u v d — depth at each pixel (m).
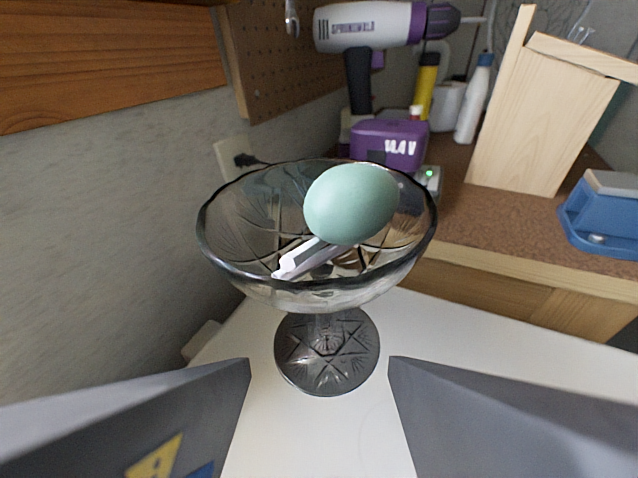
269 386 0.254
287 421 0.230
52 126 0.203
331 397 0.243
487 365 0.259
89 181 0.233
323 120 0.623
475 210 0.390
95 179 0.236
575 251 0.309
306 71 0.466
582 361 0.257
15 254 0.201
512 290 0.356
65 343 0.245
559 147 0.369
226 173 0.374
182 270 0.348
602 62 0.298
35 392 0.233
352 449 0.211
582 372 0.249
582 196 0.333
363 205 0.164
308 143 0.582
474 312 0.308
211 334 0.317
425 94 0.585
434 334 0.288
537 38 0.315
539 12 1.262
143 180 0.275
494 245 0.325
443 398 0.058
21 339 0.216
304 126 0.549
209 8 0.298
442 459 0.059
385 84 1.046
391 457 0.206
